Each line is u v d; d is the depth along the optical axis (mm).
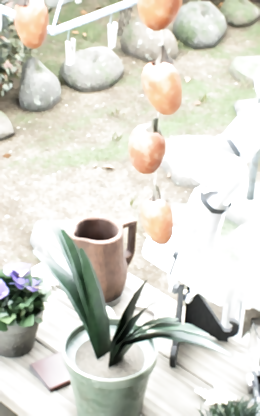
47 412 1822
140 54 5764
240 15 6188
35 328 1919
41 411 1824
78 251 1706
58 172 4695
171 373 1919
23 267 1917
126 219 2058
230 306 2451
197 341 1551
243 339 3199
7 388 1871
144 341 1785
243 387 1893
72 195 4530
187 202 4485
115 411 1733
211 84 5531
